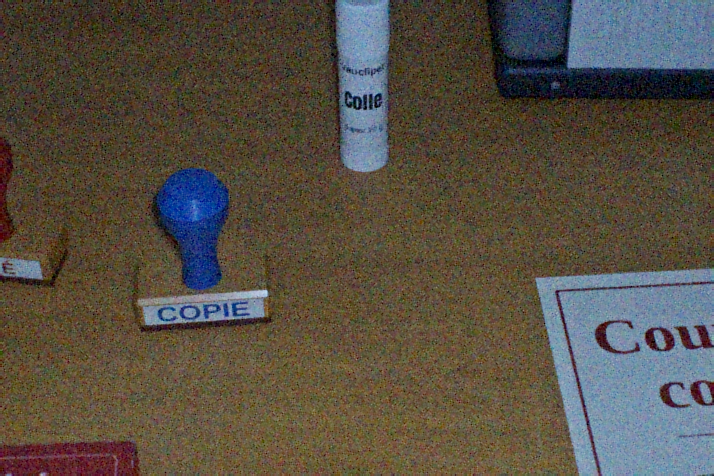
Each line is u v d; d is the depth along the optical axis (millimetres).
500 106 709
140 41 764
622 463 522
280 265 616
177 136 693
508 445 532
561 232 630
